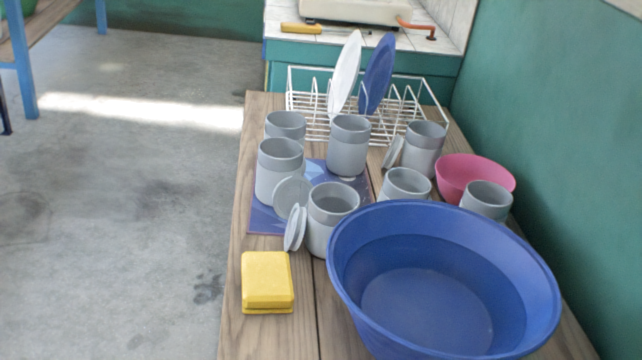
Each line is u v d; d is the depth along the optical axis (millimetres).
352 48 1329
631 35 840
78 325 1637
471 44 1476
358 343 784
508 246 833
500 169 1130
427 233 888
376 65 1382
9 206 2064
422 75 1548
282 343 766
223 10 3812
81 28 3758
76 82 3034
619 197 844
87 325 1641
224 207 2225
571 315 887
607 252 864
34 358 1523
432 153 1140
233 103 3054
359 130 1164
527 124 1144
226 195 2297
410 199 880
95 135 2579
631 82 834
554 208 1022
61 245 1919
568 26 1015
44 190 2173
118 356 1562
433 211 882
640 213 796
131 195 2216
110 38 3665
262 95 1461
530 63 1148
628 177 827
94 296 1740
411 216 881
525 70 1168
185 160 2490
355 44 1301
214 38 3916
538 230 1074
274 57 1483
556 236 1010
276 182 992
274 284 815
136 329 1651
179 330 1668
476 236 865
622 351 816
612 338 839
